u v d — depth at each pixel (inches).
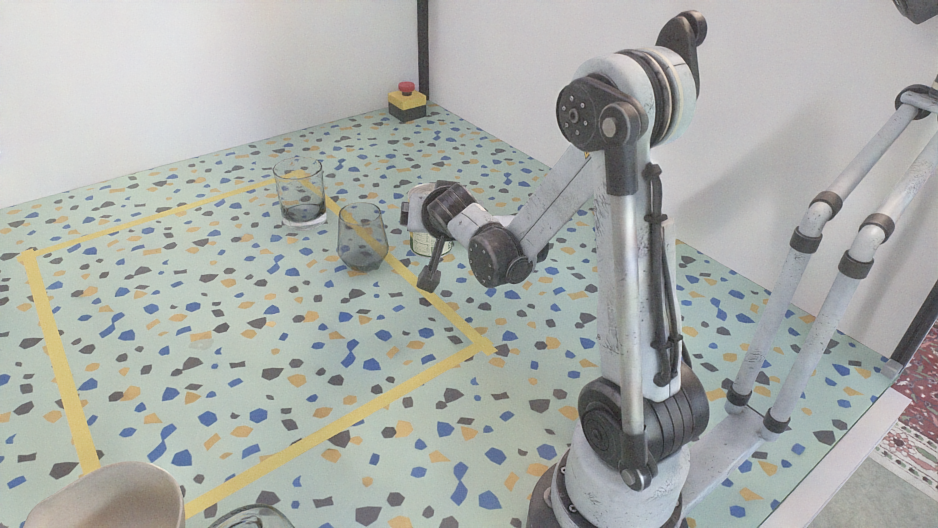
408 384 30.96
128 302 35.39
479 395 30.52
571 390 30.95
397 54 57.70
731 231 38.74
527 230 23.06
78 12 40.41
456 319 35.05
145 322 34.06
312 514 25.04
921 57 27.32
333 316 34.96
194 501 25.31
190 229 41.72
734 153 36.67
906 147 29.10
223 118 50.27
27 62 39.97
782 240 36.11
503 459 27.50
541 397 30.52
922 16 21.86
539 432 28.77
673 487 19.25
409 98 56.46
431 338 33.74
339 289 36.95
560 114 15.74
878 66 28.86
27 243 39.84
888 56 28.37
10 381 30.21
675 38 15.85
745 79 34.48
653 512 19.61
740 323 35.47
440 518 25.08
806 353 21.67
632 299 14.82
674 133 15.76
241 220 42.81
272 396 30.05
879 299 32.66
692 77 15.33
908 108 24.11
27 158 42.71
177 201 44.64
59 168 44.33
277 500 25.50
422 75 59.77
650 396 17.91
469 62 54.35
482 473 26.88
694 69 15.73
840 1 29.19
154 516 23.74
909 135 28.82
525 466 27.23
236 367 31.54
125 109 45.23
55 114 42.49
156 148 48.05
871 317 33.35
